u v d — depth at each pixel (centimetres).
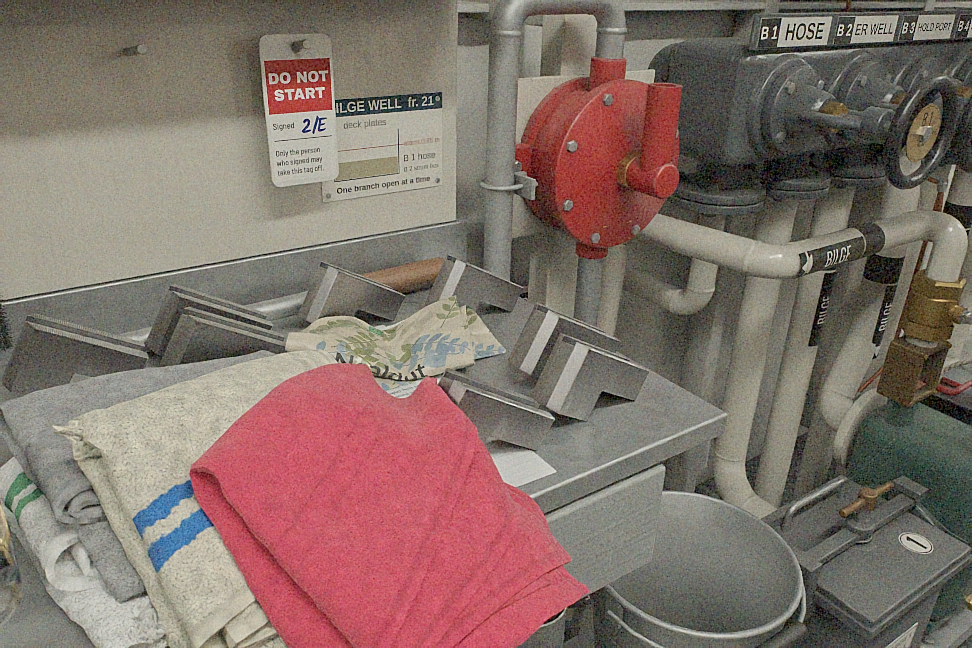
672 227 112.4
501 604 43.8
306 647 40.8
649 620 87.2
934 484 126.9
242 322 68.9
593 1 85.7
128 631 40.4
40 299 69.6
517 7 80.6
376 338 74.1
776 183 120.0
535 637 87.8
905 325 126.2
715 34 145.1
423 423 52.3
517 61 83.2
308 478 44.3
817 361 211.5
